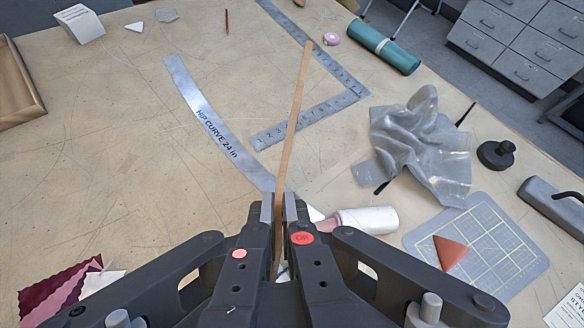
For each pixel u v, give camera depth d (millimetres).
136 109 594
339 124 617
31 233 442
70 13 657
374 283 104
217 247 98
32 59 648
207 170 529
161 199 490
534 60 1852
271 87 662
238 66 693
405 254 92
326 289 70
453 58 2265
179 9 803
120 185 498
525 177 580
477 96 2038
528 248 494
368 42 745
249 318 58
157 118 586
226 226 474
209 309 61
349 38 794
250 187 517
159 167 524
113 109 589
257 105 628
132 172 514
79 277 413
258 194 511
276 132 589
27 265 418
